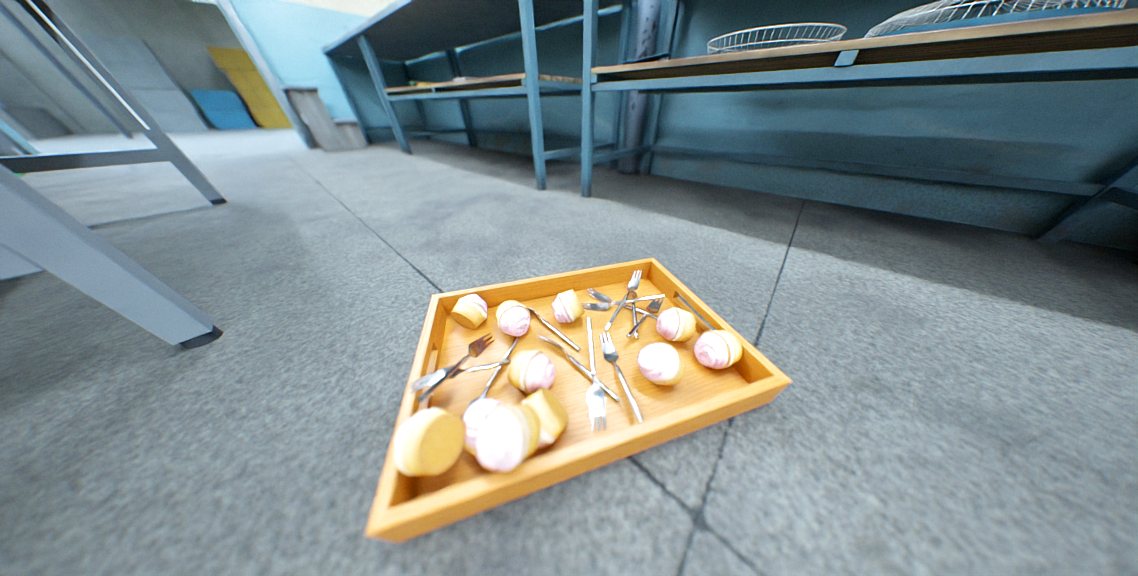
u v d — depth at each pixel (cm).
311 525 25.0
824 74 54.0
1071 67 38.3
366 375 38.9
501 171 162.7
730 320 48.9
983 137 79.4
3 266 29.6
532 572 22.4
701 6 106.9
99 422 33.2
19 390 36.9
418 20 144.7
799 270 63.8
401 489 24.0
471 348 38.6
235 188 129.1
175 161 96.9
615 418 32.6
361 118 272.5
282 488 27.4
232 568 22.6
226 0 187.3
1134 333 46.0
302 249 73.5
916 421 33.2
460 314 42.0
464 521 25.2
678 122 133.0
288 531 24.6
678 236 80.7
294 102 230.1
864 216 95.2
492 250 72.9
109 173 159.0
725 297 54.8
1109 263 66.5
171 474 28.5
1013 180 75.9
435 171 162.9
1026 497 26.7
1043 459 29.6
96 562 23.0
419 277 61.4
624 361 40.0
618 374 36.4
